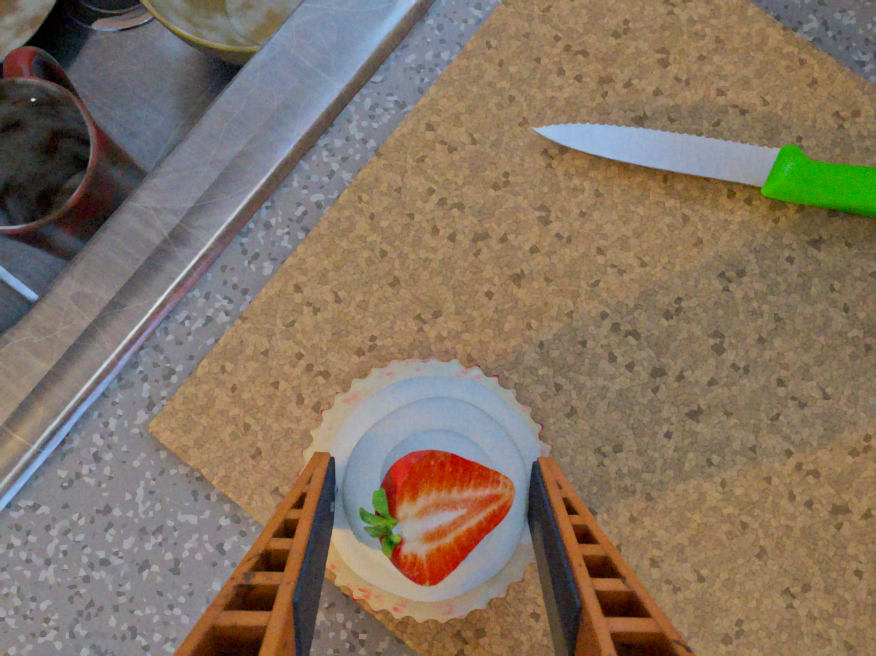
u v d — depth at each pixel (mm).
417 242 217
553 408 209
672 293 215
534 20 230
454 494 137
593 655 103
